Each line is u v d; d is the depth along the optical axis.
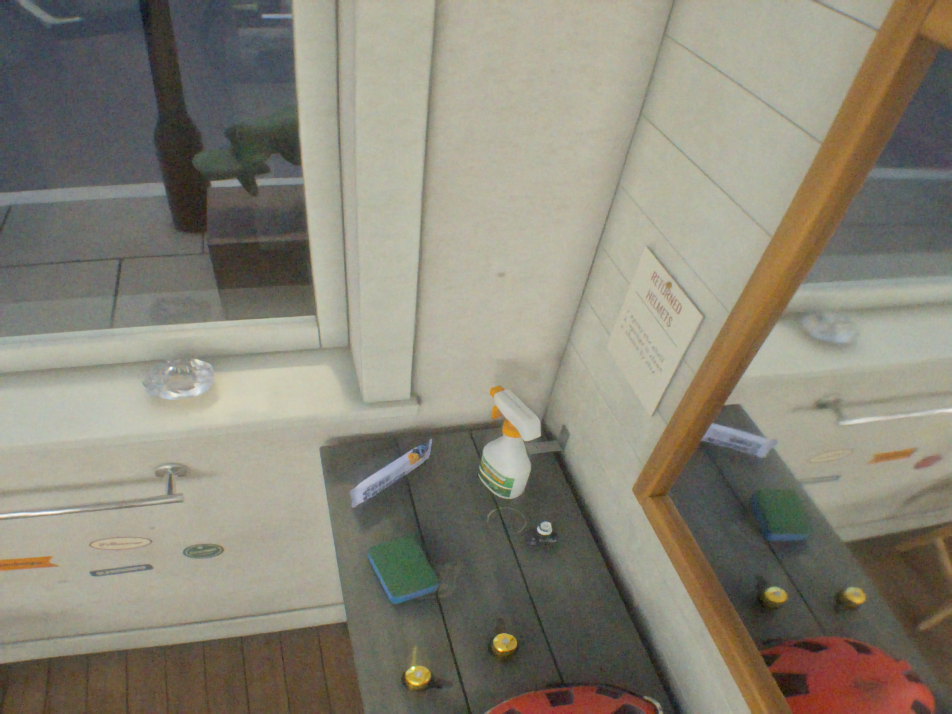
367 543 1.066
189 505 1.310
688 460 0.812
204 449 1.182
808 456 0.617
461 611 0.998
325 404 1.140
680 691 0.937
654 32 0.752
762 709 0.702
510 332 1.103
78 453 1.123
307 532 1.484
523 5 0.700
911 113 0.460
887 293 0.509
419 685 0.879
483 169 0.852
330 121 0.902
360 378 1.136
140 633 1.706
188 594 1.607
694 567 0.821
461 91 0.765
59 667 1.718
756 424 0.681
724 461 0.742
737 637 0.759
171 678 1.734
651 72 0.792
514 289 1.028
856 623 0.581
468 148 0.825
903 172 0.477
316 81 0.855
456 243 0.936
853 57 0.515
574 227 0.956
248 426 1.104
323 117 0.896
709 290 0.750
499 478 1.109
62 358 1.130
